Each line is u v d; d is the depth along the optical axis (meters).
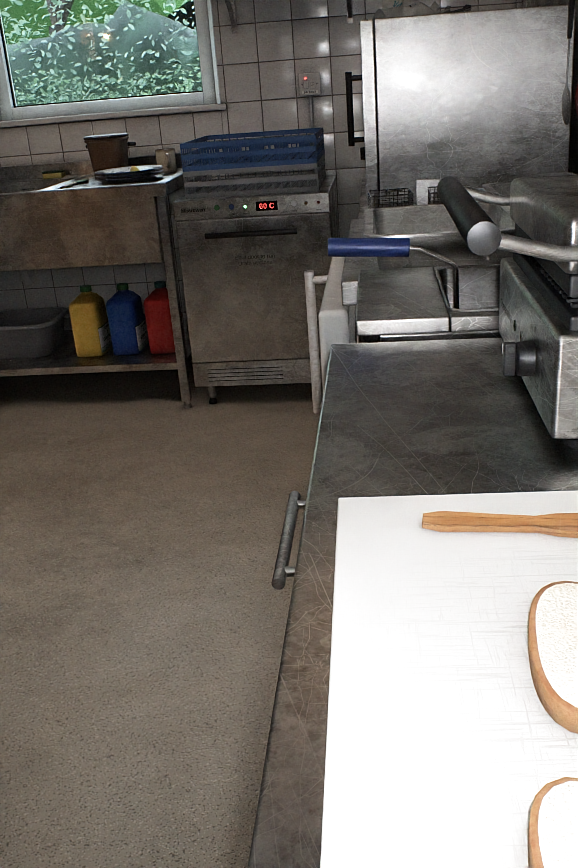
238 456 2.923
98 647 1.957
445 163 2.456
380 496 0.631
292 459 2.868
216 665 1.867
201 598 2.120
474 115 2.396
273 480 2.726
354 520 0.575
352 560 0.528
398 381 0.867
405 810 0.343
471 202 0.696
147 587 2.184
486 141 2.422
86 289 3.432
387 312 1.048
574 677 0.392
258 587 2.149
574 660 0.403
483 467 0.665
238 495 2.643
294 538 2.368
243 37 3.384
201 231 3.080
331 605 0.504
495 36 2.309
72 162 3.621
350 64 3.388
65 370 3.381
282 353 3.239
